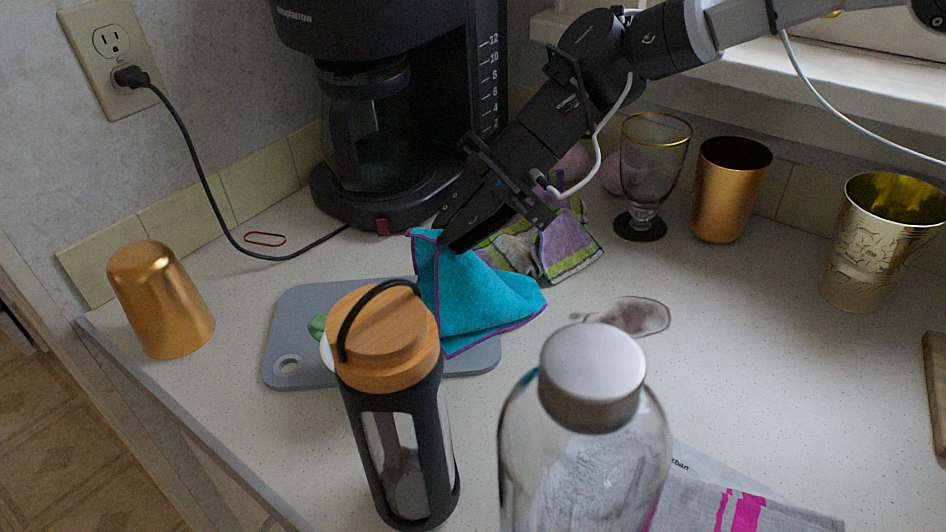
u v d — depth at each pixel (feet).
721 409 1.810
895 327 2.021
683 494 1.587
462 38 2.306
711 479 1.639
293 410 1.880
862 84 1.889
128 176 2.193
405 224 2.499
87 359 2.344
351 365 1.154
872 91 1.859
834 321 2.054
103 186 2.137
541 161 1.750
